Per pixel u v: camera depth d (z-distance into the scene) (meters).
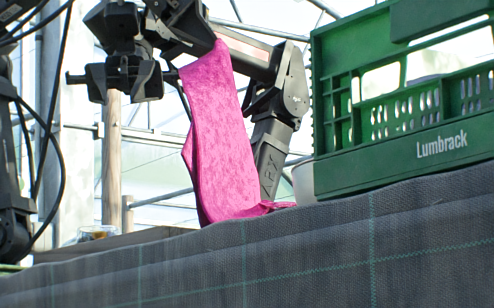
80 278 1.368
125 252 1.309
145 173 10.958
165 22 2.012
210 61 1.965
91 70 2.041
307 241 1.106
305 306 1.101
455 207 0.986
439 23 1.054
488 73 1.021
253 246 1.159
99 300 1.335
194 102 1.919
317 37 1.179
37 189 2.050
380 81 1.202
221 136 1.930
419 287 1.006
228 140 1.943
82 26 3.467
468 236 0.974
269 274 1.139
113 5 2.051
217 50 1.975
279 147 2.261
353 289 1.059
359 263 1.057
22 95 10.351
